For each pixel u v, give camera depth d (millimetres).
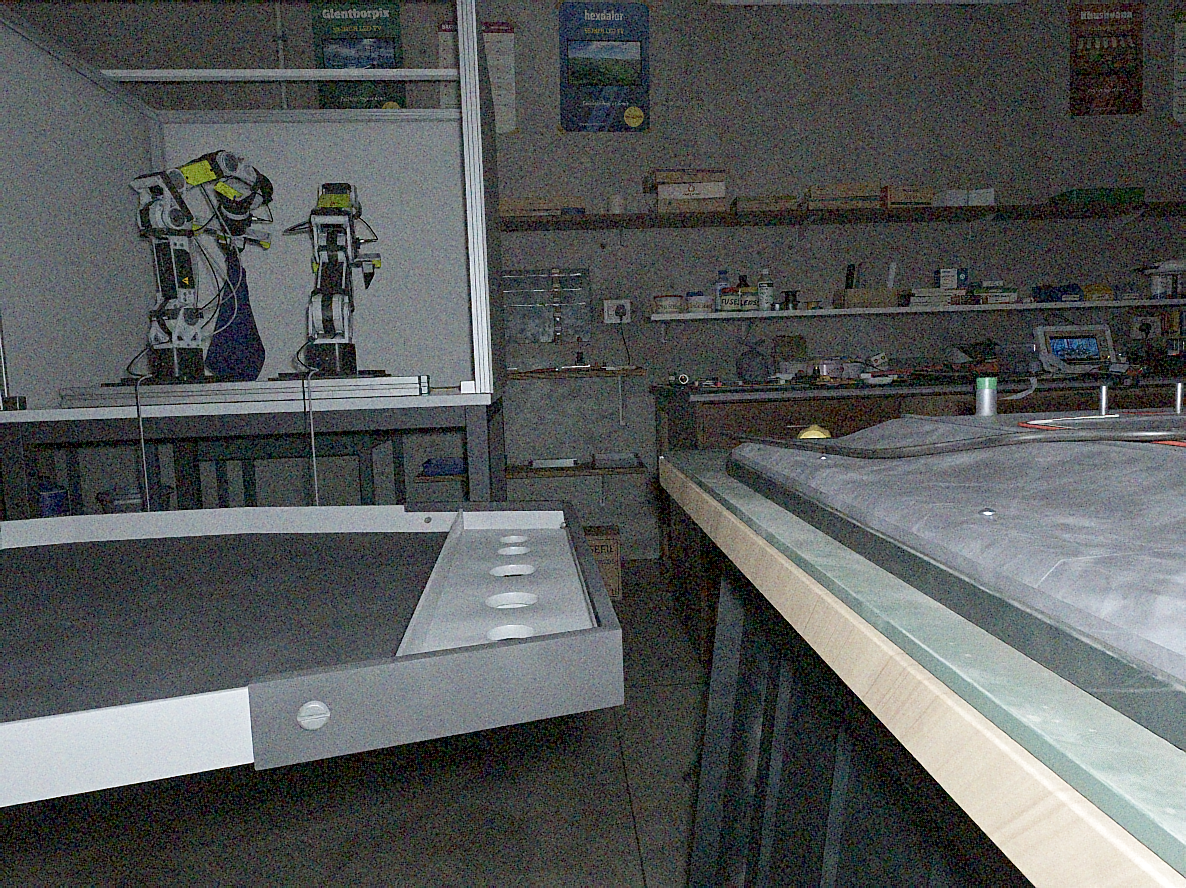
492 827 1553
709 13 3060
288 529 786
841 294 3009
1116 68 3181
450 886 1379
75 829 1595
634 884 1368
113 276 2058
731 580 874
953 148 3171
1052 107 3181
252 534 782
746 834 844
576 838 1507
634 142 3088
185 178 1651
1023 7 3135
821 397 2254
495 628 468
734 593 876
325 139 2355
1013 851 209
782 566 416
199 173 1681
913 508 352
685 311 3164
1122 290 3157
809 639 375
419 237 2405
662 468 872
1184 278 3285
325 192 1896
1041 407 1995
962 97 3154
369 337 2421
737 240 3150
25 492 1590
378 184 2381
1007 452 438
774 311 2934
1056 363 2530
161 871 1449
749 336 3190
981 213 3034
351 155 2366
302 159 2355
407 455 3147
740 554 512
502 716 361
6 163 1654
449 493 3172
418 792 1692
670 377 2903
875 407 2274
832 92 3119
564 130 3065
